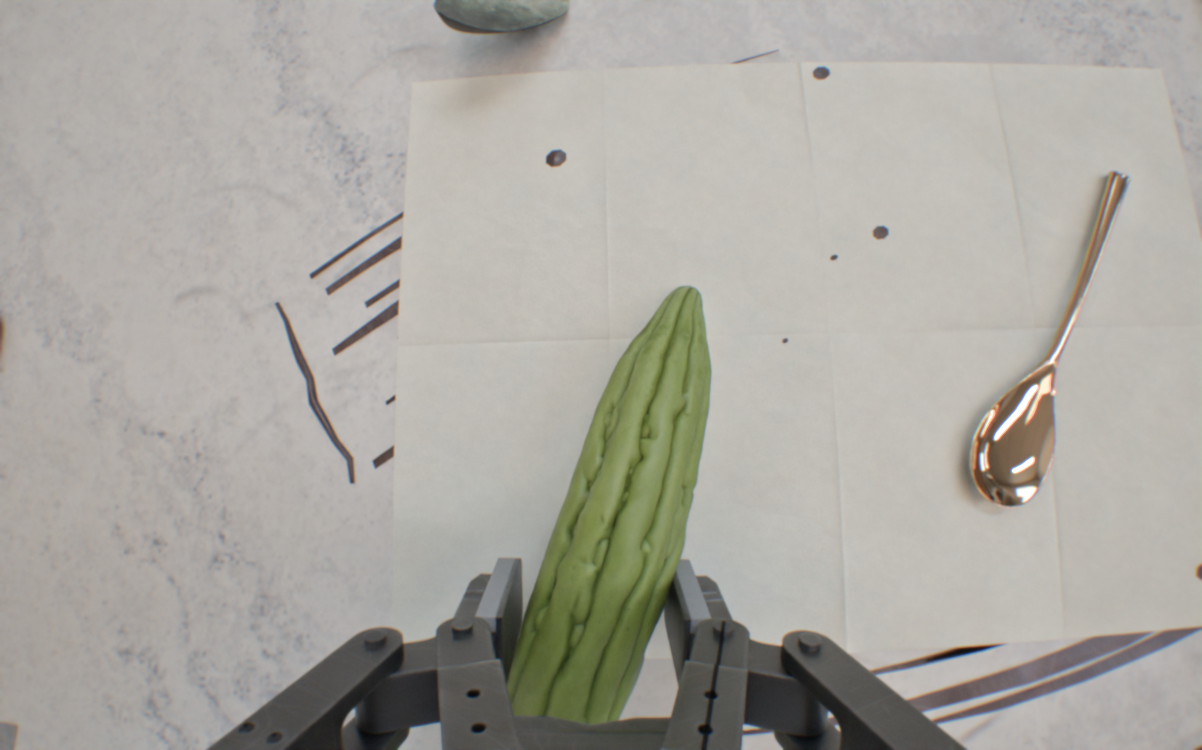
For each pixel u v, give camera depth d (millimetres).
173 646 184
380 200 203
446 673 100
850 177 193
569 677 139
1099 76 193
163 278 205
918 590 172
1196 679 162
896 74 198
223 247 205
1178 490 170
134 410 198
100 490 194
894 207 191
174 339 201
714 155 197
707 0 208
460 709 91
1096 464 174
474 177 201
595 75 205
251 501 190
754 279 190
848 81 199
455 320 194
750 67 202
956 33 200
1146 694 162
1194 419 173
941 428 179
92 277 207
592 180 199
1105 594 167
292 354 197
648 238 194
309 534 187
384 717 114
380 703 113
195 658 183
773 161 196
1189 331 178
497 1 195
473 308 194
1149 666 164
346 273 200
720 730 86
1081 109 192
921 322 184
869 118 196
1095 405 176
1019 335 182
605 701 140
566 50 208
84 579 190
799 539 177
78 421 199
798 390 184
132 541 191
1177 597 166
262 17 220
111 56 223
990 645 168
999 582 171
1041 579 170
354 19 216
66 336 204
